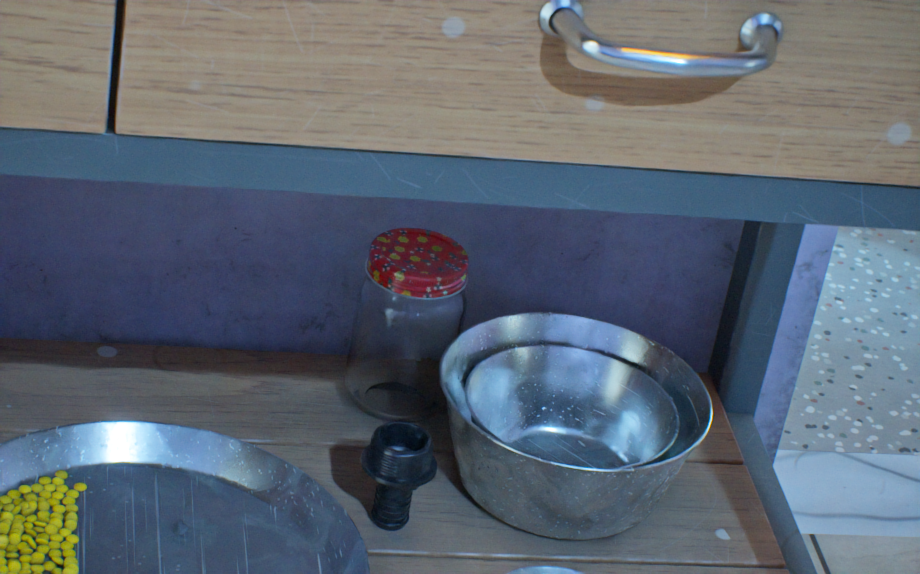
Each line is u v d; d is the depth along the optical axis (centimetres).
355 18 102.6
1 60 101.6
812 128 108.5
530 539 154.6
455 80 104.9
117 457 155.1
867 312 222.6
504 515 154.3
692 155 108.6
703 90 106.7
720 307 176.5
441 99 105.4
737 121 107.8
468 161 107.8
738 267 170.3
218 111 104.3
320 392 166.2
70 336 170.8
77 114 103.6
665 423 158.8
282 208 167.1
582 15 103.5
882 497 196.0
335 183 107.6
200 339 172.4
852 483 197.2
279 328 172.8
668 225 171.8
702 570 154.3
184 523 150.8
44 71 102.2
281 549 149.9
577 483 149.6
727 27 105.0
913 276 230.1
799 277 175.7
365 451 152.0
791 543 161.4
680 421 160.1
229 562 148.0
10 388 161.2
